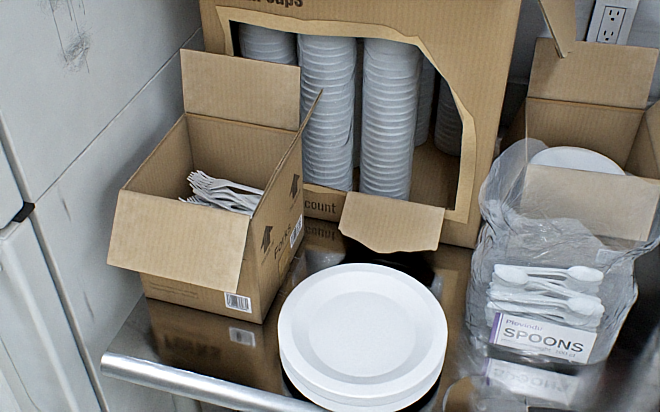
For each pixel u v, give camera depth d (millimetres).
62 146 868
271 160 1062
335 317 961
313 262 1098
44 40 799
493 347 972
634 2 1209
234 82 1001
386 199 1104
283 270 1056
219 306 1002
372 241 1079
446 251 1117
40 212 849
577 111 1121
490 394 906
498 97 938
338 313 967
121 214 906
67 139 876
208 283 878
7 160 776
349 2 912
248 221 868
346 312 968
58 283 924
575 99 1110
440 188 1233
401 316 963
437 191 1226
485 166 1013
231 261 871
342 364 901
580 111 1120
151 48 1041
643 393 915
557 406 900
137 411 1221
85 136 914
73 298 955
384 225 1087
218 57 987
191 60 1003
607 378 933
